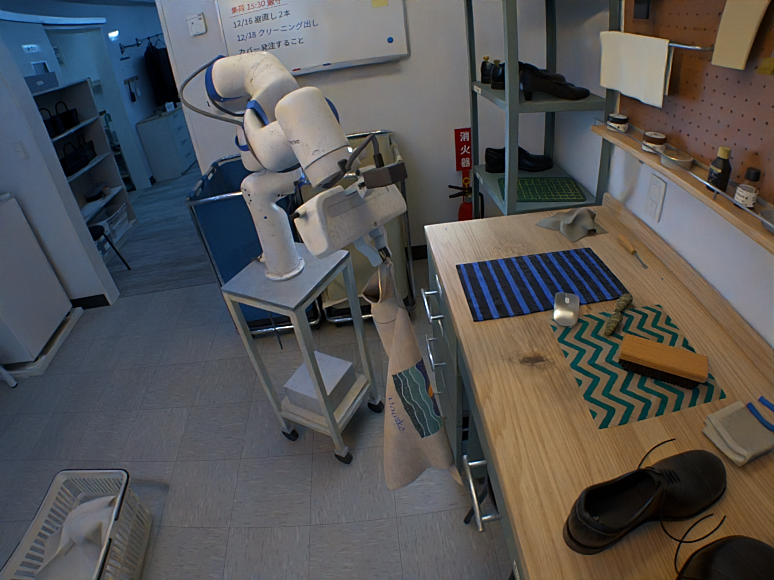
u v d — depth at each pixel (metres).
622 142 0.985
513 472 0.620
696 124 0.785
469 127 2.215
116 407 1.884
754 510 0.477
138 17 4.434
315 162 0.543
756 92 0.601
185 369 2.080
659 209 1.026
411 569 1.196
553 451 0.638
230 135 2.126
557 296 0.919
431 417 0.742
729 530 0.463
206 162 2.197
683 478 0.491
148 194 4.597
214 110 0.819
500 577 1.133
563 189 1.429
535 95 1.220
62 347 2.337
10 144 1.937
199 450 1.655
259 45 1.859
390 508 1.389
